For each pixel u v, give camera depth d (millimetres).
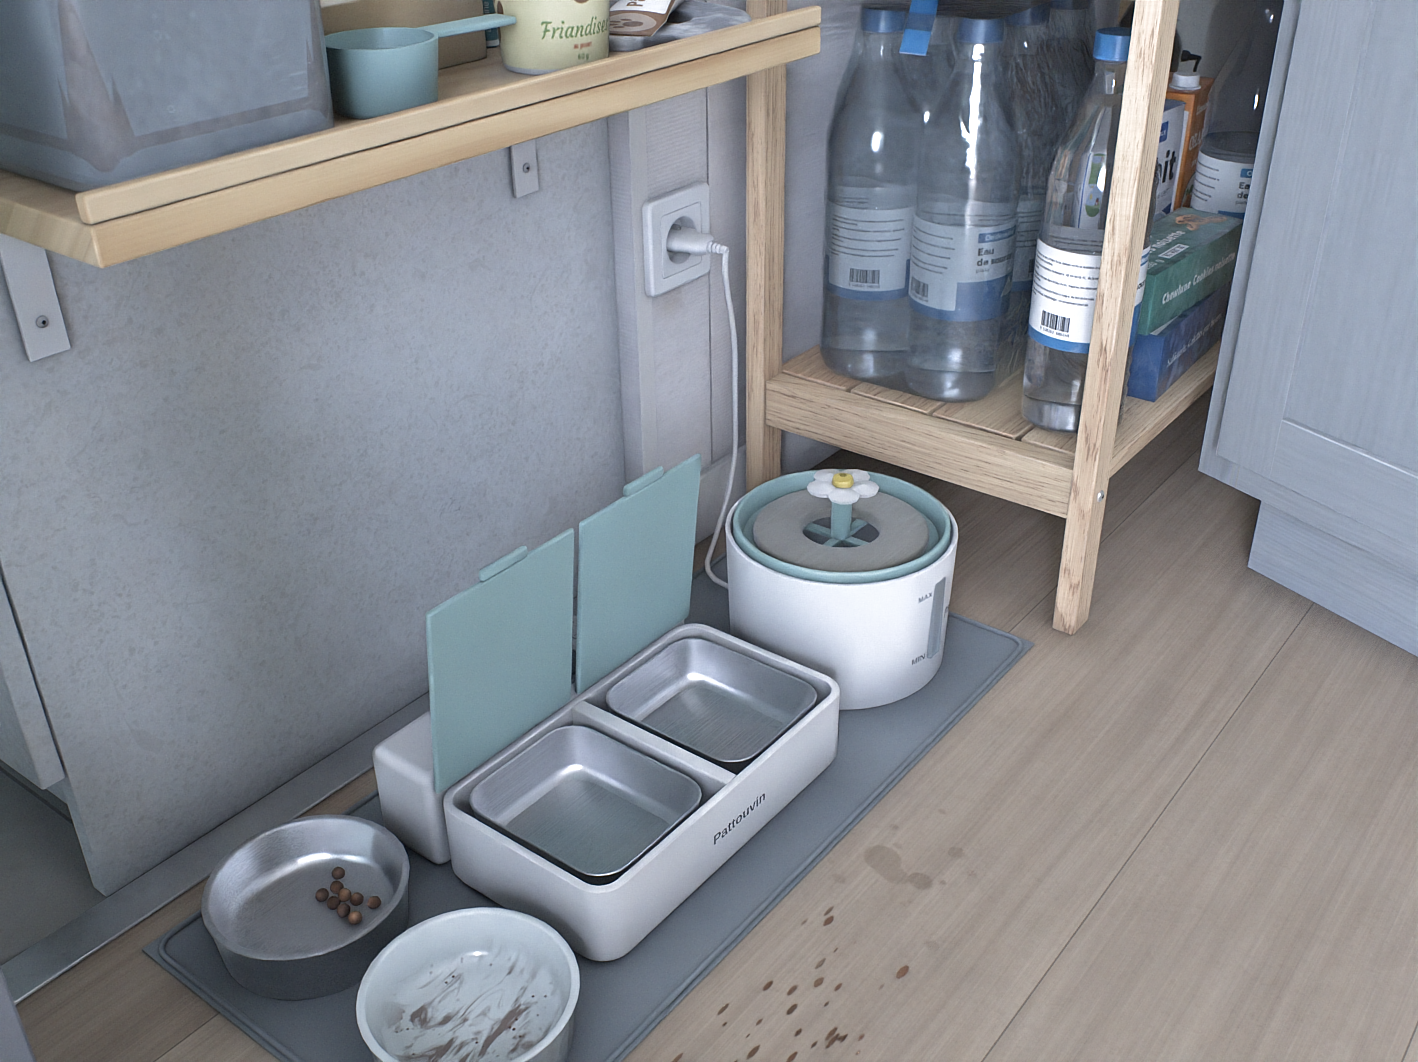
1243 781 1011
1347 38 929
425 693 1117
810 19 891
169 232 577
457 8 794
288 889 911
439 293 1000
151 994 853
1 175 616
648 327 1169
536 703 951
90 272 784
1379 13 912
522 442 1119
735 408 1266
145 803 927
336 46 711
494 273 1037
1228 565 1271
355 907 898
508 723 933
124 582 863
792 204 1289
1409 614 1137
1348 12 923
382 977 816
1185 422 1532
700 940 883
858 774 1021
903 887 923
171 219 576
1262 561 1251
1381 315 972
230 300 863
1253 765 1027
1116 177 989
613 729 967
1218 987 847
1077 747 1047
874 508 1129
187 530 888
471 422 1066
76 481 816
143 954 881
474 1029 814
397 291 968
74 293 780
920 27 1116
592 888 832
